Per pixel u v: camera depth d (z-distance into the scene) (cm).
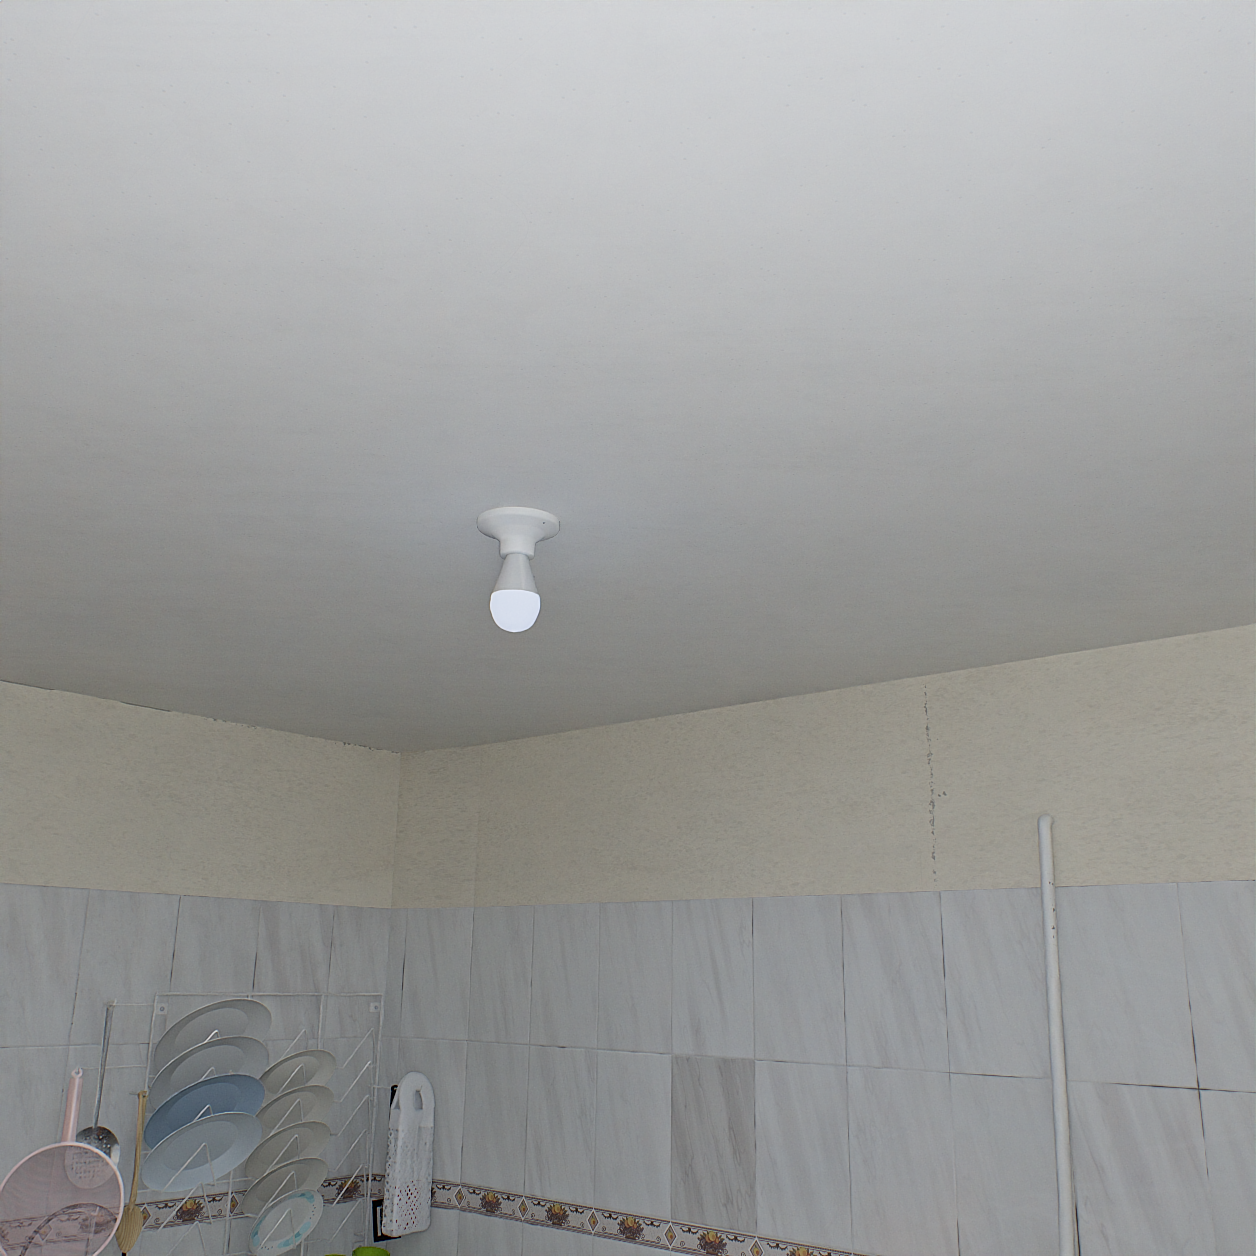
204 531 160.1
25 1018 236.7
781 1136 226.8
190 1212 254.6
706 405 122.6
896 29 73.9
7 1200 228.8
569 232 94.6
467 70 77.9
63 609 195.8
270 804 285.1
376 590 183.4
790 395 120.3
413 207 91.8
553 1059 266.6
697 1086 241.1
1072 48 75.2
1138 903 194.9
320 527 158.0
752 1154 229.9
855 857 229.5
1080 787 205.0
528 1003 274.9
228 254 98.2
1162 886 193.1
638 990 255.7
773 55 76.2
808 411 123.6
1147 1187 185.1
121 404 124.6
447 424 127.9
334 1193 280.5
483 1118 276.1
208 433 131.0
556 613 193.5
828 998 226.7
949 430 127.3
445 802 305.2
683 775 260.4
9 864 239.3
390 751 314.0
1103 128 82.1
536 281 101.3
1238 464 134.3
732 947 242.9
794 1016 230.5
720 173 87.4
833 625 197.4
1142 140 83.2
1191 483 139.6
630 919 261.2
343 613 195.4
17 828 241.5
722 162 86.2
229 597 188.1
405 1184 271.2
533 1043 271.3
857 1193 214.8
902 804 225.6
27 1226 225.0
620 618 195.6
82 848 250.5
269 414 126.3
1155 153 84.5
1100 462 134.4
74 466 140.1
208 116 82.4
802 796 240.0
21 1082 234.2
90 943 248.4
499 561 169.7
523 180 88.5
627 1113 250.6
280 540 162.9
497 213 92.4
